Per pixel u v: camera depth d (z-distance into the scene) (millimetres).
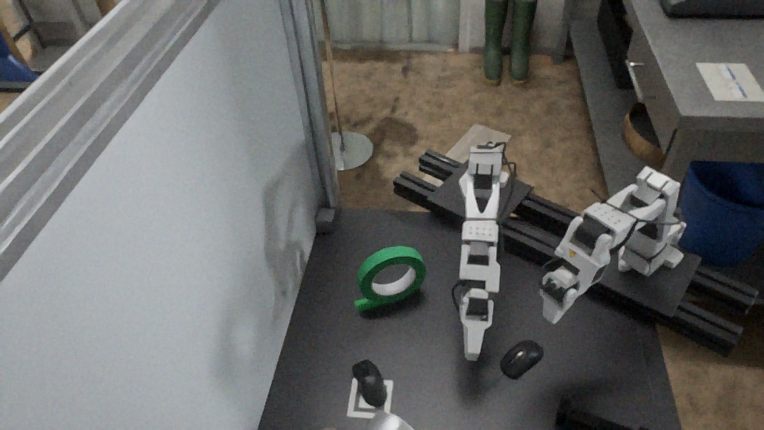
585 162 2407
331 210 1138
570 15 2814
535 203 1129
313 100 964
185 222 587
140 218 503
